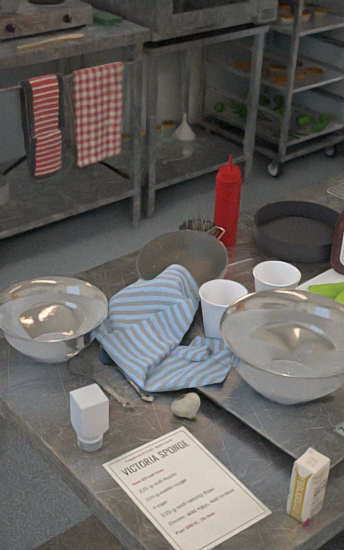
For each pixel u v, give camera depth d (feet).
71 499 7.653
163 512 3.757
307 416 4.222
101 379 4.556
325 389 4.056
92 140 10.485
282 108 14.443
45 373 4.582
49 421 4.251
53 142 10.017
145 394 4.441
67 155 12.704
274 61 14.254
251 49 13.223
